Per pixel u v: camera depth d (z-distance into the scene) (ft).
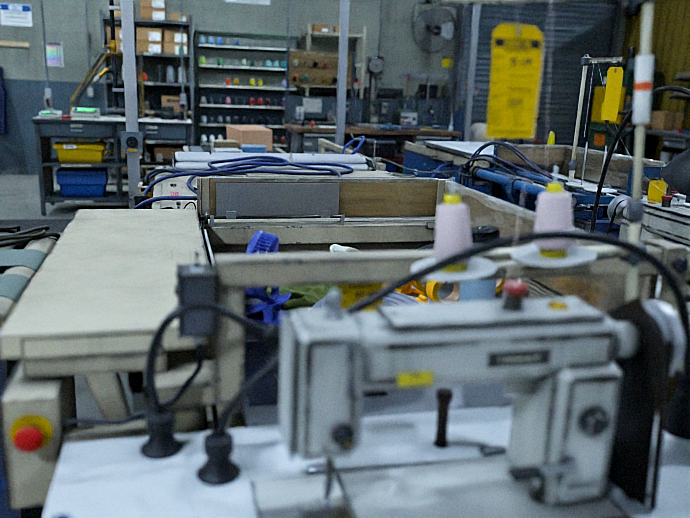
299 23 31.074
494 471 3.261
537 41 3.251
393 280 3.672
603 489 3.021
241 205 7.006
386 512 2.914
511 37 3.216
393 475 3.190
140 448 3.323
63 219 21.169
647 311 2.981
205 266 3.470
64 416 3.613
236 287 3.469
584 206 8.882
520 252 3.651
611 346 2.884
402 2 31.980
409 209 7.541
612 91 6.955
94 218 6.245
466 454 3.418
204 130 31.226
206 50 30.386
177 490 3.025
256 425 3.749
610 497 3.118
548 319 2.805
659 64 32.739
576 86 35.103
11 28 28.329
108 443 3.385
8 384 3.490
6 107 28.894
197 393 3.559
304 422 2.611
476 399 4.173
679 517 2.992
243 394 3.059
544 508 2.992
